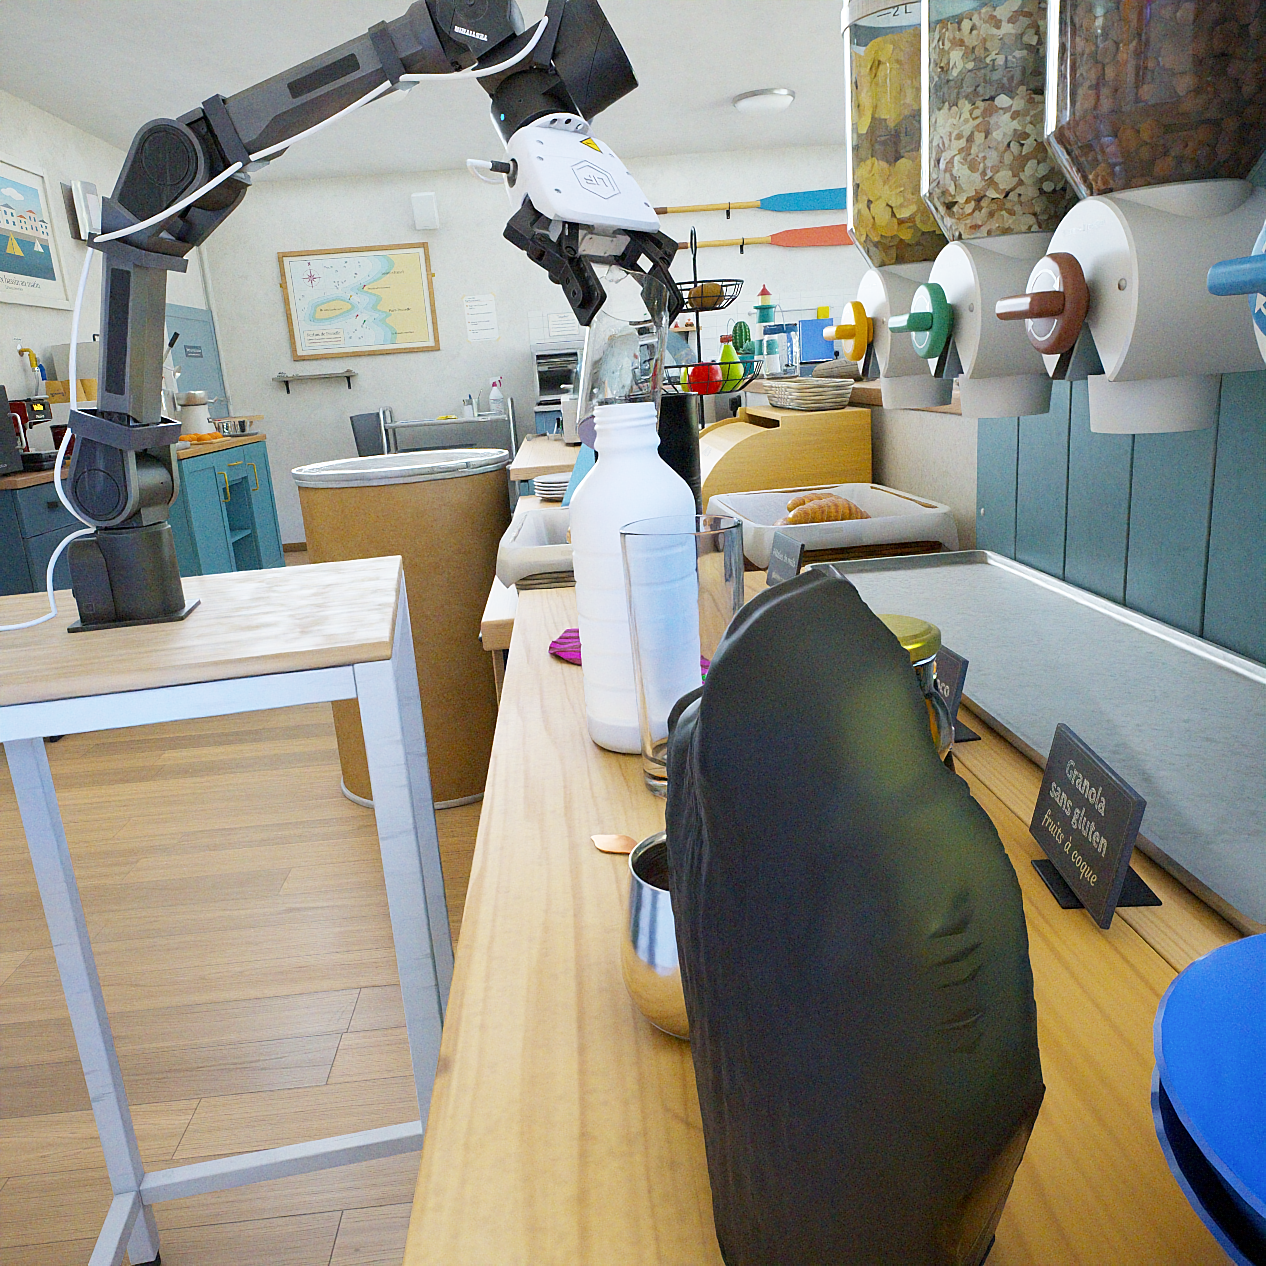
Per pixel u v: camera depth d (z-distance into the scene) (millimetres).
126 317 867
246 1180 1325
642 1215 281
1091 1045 335
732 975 227
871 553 1200
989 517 1067
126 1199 1283
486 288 6898
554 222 757
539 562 1160
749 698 208
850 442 1557
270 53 4145
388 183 6694
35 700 763
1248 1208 181
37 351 4453
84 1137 1590
